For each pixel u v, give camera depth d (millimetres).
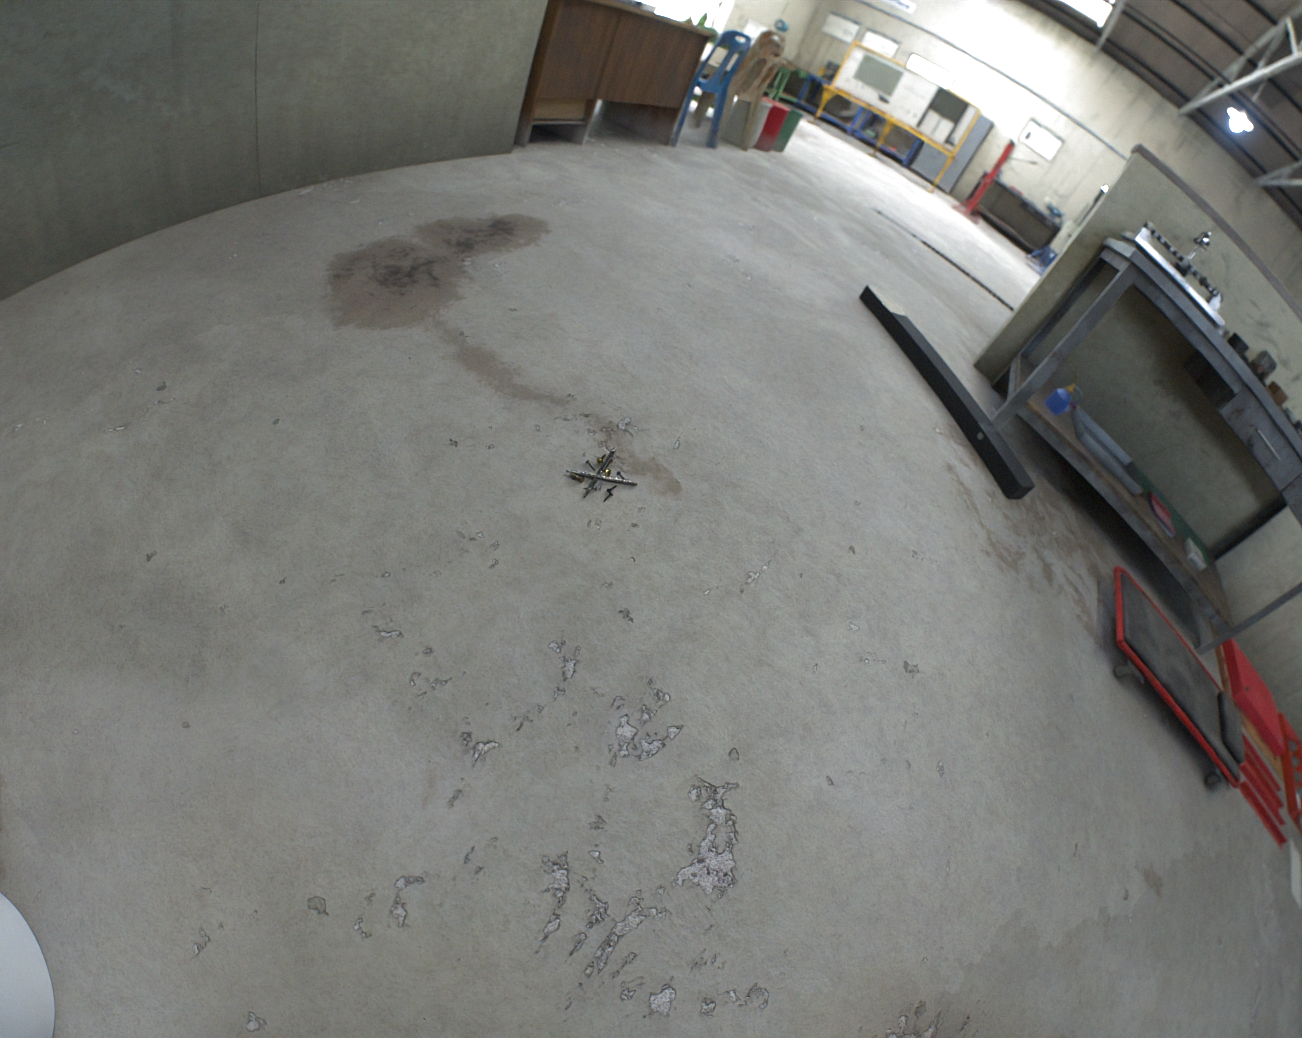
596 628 782
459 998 416
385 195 1403
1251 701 1320
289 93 1036
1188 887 751
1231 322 1251
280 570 655
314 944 396
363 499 775
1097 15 4382
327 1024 340
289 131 1130
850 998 521
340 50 1050
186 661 524
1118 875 741
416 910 467
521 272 1321
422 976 419
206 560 614
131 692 464
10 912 202
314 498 743
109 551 547
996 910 650
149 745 441
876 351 1757
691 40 2165
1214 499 1579
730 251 1877
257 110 996
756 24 6837
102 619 492
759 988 512
